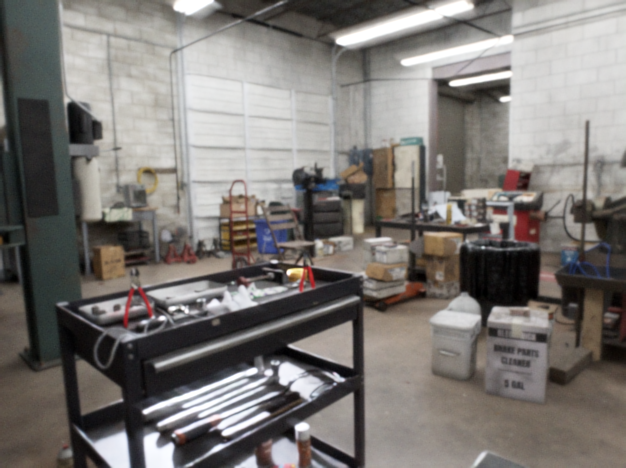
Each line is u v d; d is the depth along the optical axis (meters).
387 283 3.937
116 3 6.443
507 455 1.834
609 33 5.827
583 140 6.181
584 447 1.868
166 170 7.197
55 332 2.942
